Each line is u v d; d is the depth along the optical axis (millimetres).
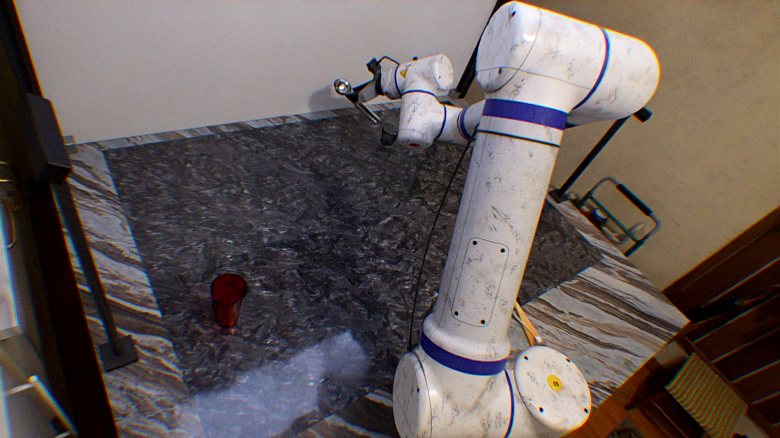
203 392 885
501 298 697
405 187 1483
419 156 1621
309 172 1397
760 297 1808
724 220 1859
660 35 1883
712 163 1844
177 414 846
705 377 1964
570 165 2389
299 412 913
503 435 757
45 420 956
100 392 1511
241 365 942
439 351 723
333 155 1485
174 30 1121
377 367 1029
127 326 927
